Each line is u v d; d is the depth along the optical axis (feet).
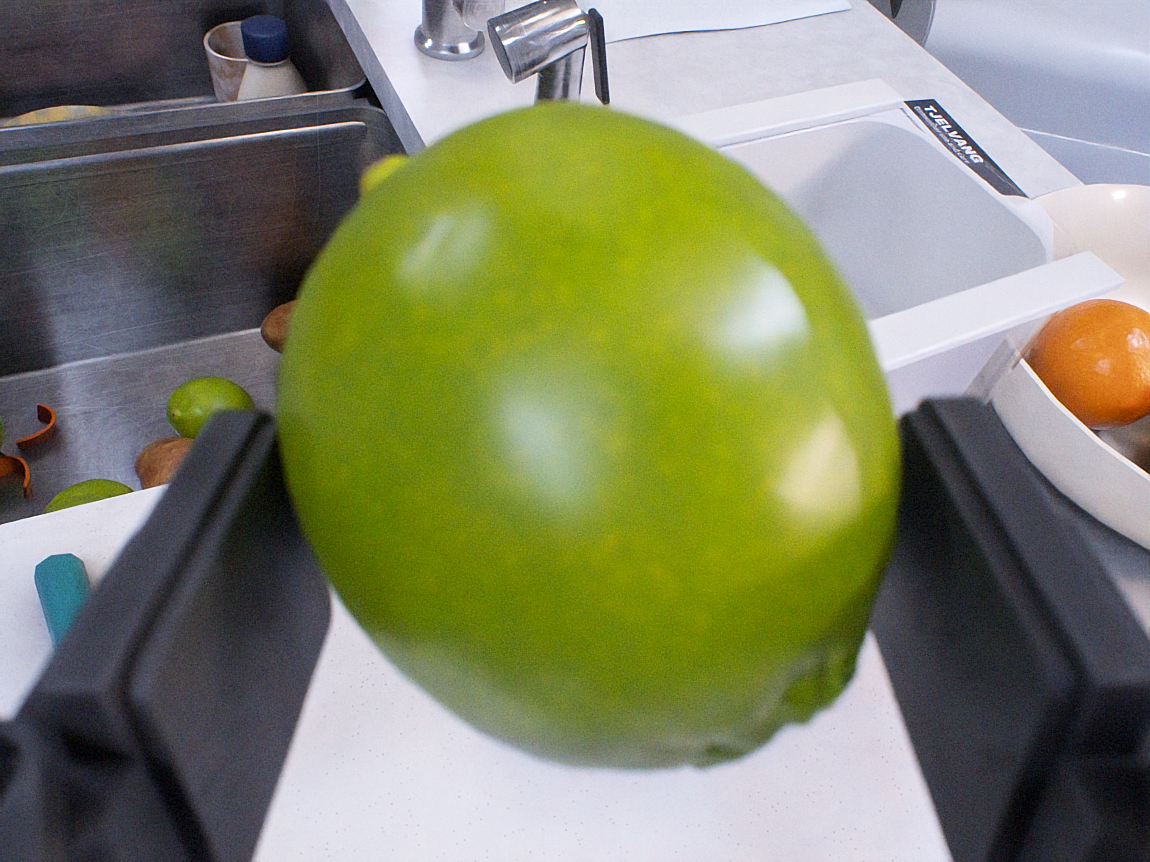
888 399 0.286
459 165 0.265
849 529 0.255
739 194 0.265
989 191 0.956
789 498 0.241
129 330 2.589
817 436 0.247
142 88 3.355
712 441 0.234
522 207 0.248
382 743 1.242
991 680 0.243
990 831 0.245
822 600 0.255
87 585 1.287
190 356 2.664
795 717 0.281
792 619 0.251
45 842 0.195
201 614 0.250
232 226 2.487
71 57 3.185
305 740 1.232
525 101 2.275
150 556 0.251
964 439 0.282
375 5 2.485
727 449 0.235
